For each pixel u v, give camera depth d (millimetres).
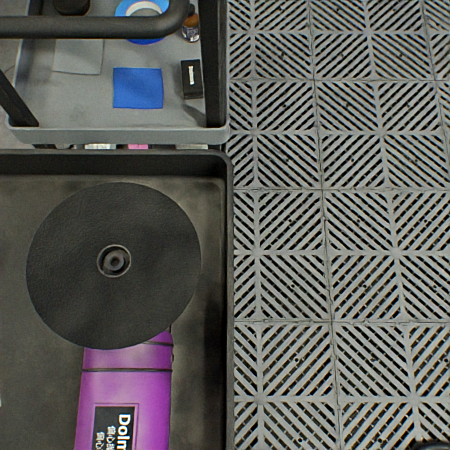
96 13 1012
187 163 448
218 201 466
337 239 1380
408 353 1242
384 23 1613
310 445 1195
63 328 308
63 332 307
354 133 1466
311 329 1263
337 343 1252
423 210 1379
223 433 393
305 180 1445
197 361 414
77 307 312
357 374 1226
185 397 404
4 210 463
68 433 395
